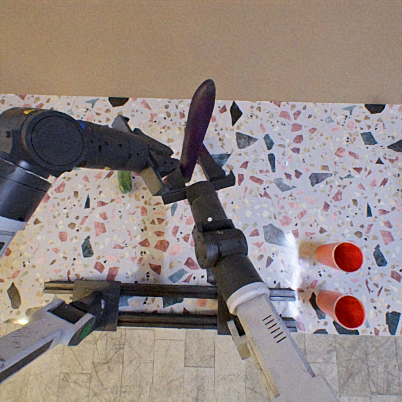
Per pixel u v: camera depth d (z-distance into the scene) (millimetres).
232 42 525
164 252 642
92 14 471
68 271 633
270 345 225
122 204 669
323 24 476
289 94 698
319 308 613
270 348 223
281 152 701
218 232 331
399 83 639
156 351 1248
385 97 699
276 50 543
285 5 441
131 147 295
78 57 582
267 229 655
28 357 326
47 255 641
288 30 492
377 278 628
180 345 1254
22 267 635
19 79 671
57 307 469
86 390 1212
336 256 626
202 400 1202
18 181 196
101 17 476
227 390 1211
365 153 699
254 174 687
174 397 1205
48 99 737
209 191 384
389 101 717
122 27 497
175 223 658
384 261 637
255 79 639
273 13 457
